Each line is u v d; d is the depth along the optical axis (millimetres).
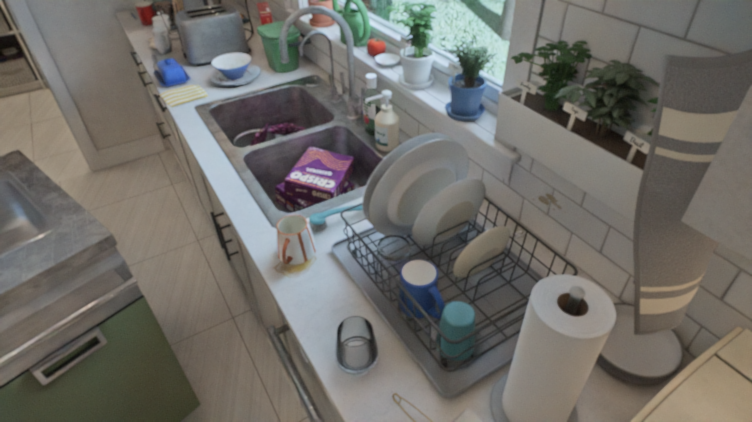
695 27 707
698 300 860
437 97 1365
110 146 3047
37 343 1126
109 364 1395
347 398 864
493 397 849
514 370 753
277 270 1112
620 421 820
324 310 1019
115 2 2638
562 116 918
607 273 1025
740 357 704
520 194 1181
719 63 485
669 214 574
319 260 1134
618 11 801
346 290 1061
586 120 904
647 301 658
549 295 666
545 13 929
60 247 1191
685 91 520
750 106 398
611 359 904
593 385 873
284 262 1078
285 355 1151
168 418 1689
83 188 2932
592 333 616
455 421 826
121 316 1358
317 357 931
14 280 1108
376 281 1031
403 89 1426
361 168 1619
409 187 988
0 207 1451
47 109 3757
